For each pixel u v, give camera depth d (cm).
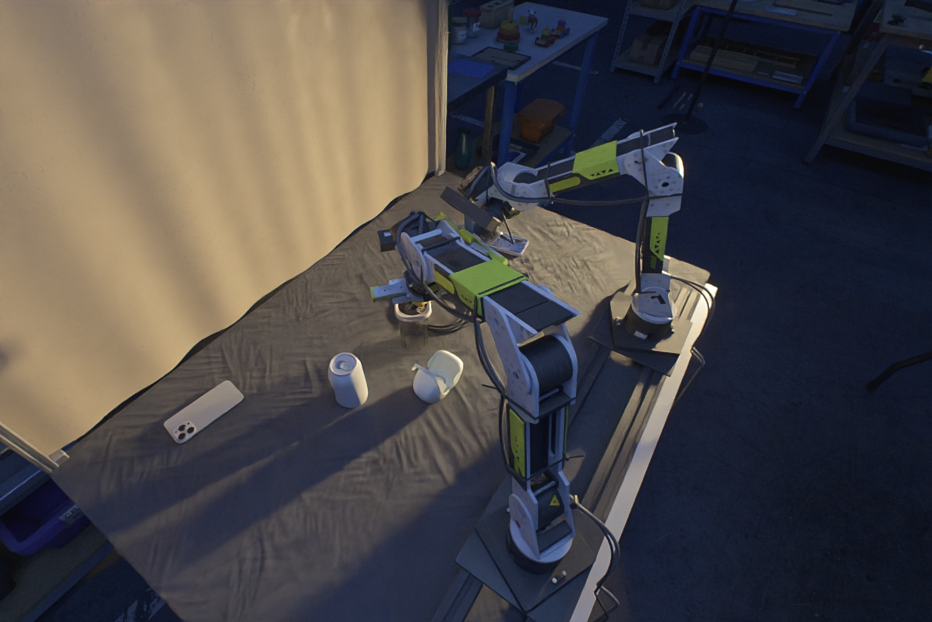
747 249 255.4
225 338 108.9
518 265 128.8
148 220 85.5
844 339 212.3
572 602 69.9
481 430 94.1
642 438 94.0
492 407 97.8
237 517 81.6
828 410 186.4
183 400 97.4
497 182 86.1
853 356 205.6
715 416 183.4
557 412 57.3
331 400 98.1
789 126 360.0
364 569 76.5
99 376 90.1
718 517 156.8
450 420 95.5
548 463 64.8
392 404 97.8
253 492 84.6
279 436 92.3
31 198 68.4
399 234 70.1
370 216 140.9
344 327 112.0
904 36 258.6
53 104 66.9
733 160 322.0
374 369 103.8
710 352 205.4
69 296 78.9
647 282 94.0
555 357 49.7
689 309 113.1
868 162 324.2
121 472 86.6
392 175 143.4
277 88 94.8
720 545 150.8
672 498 160.9
